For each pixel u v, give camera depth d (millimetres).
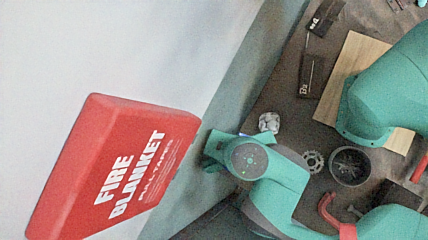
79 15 295
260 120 1060
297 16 1093
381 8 994
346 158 949
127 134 390
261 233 701
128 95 432
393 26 985
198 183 1044
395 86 615
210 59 617
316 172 1021
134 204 524
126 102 391
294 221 1861
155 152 493
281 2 844
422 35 615
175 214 982
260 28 797
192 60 550
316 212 1022
